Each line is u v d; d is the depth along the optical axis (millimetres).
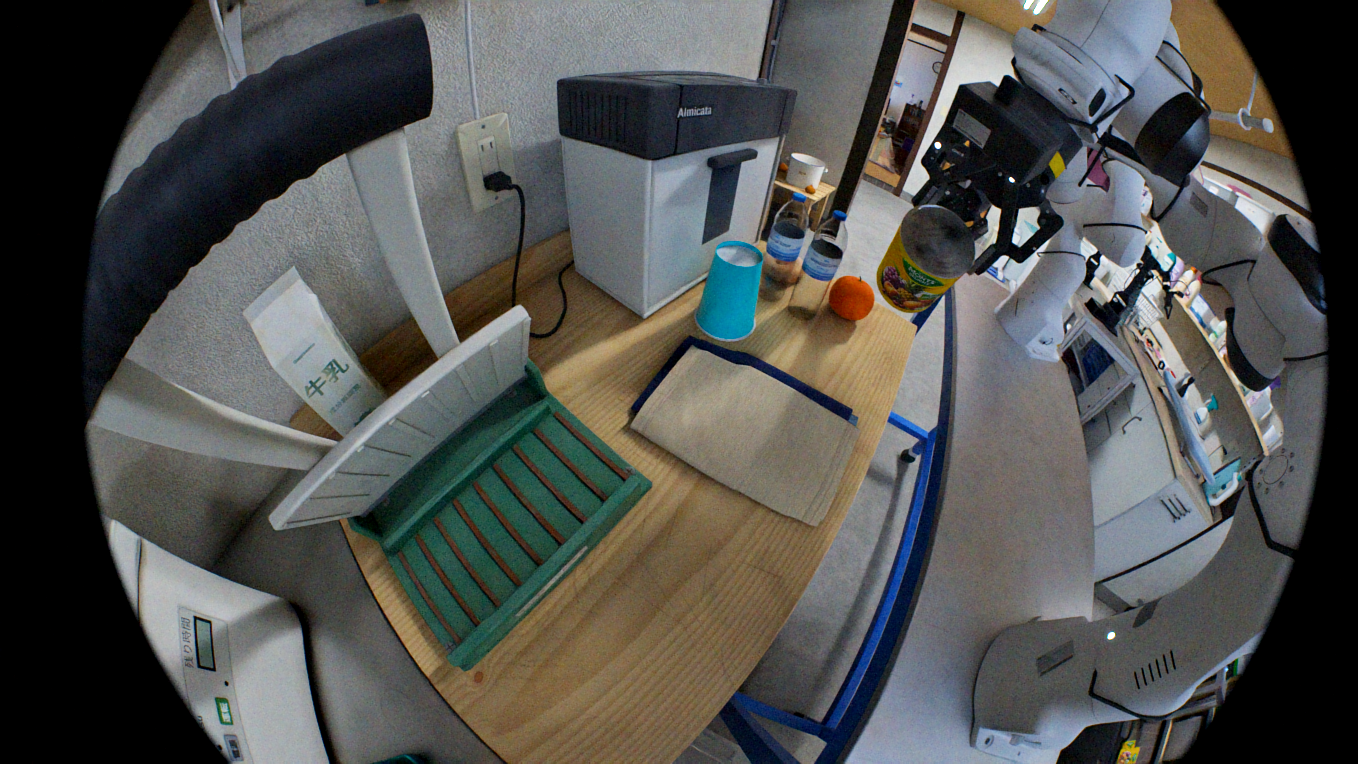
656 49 414
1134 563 569
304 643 110
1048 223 172
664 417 365
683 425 361
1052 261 449
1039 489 337
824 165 2010
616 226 394
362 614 170
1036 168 121
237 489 143
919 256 252
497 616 189
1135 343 876
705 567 284
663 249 420
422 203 294
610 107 283
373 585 196
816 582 981
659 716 186
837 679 750
